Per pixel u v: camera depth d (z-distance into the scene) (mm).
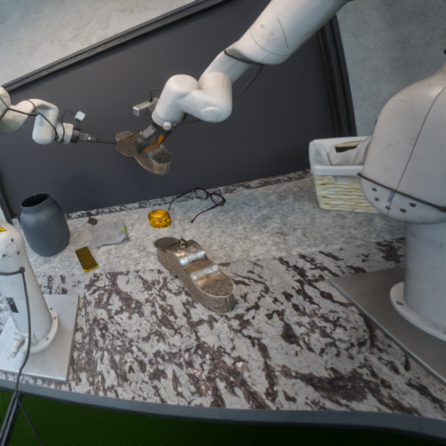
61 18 1006
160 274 565
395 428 219
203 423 684
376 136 238
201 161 844
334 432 530
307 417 246
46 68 932
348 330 300
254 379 301
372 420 218
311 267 422
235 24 714
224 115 447
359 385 240
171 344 399
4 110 465
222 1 686
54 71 932
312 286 387
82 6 964
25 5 1049
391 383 228
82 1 959
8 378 439
